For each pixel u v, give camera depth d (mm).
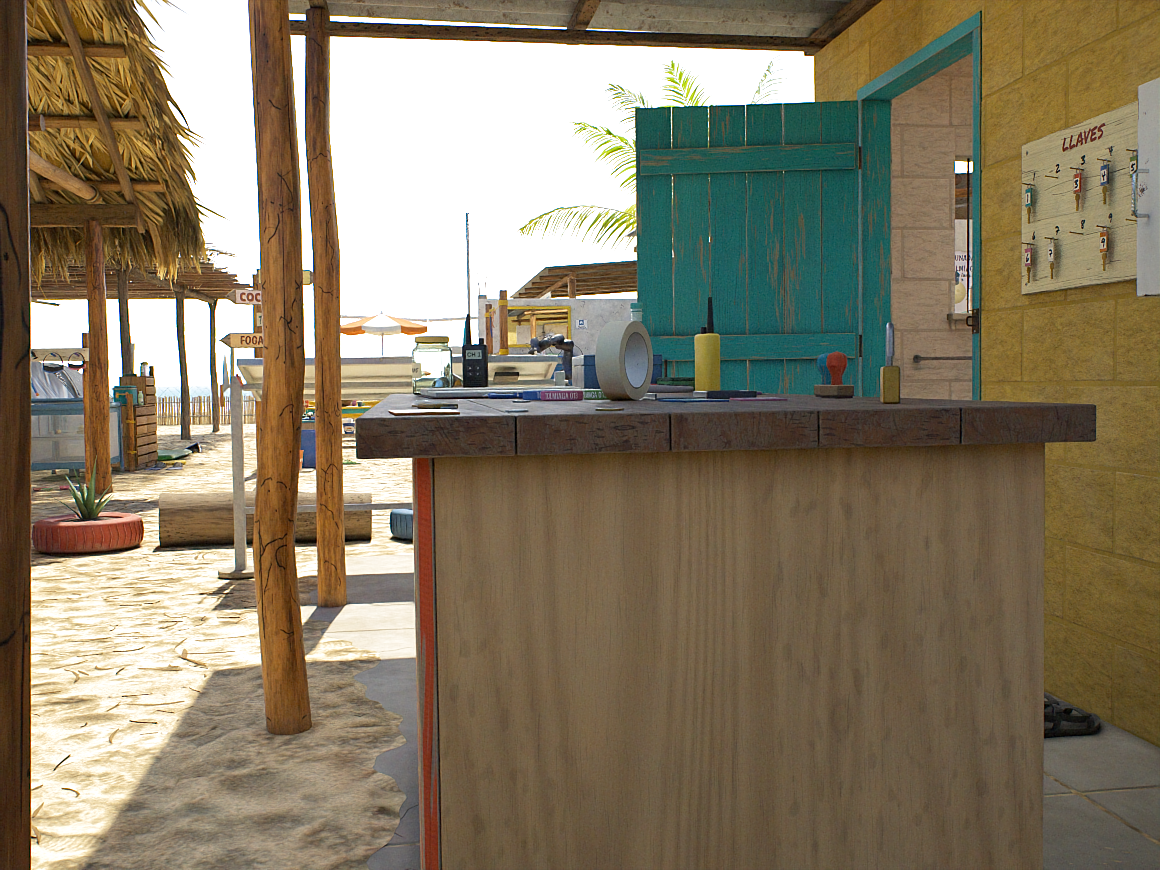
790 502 1083
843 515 1092
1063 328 3168
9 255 820
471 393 1956
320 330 4646
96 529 6268
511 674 1049
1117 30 2904
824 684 1097
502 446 998
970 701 1121
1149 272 2542
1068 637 3177
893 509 1100
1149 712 2833
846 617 1097
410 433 985
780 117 4518
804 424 1041
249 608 4697
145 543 6695
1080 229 3039
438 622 1036
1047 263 3199
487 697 1046
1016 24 3377
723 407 1154
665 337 4579
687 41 4845
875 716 1106
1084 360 3073
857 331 4530
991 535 1117
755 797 1091
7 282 818
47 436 11166
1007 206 3449
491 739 1048
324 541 4678
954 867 1126
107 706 3298
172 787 2639
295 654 3002
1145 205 2551
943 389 5053
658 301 4595
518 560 1045
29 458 850
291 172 2951
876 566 1100
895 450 1098
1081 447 3096
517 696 1050
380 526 7319
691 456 1066
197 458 14292
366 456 980
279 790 2583
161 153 9207
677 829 1080
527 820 1057
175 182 9577
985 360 3599
